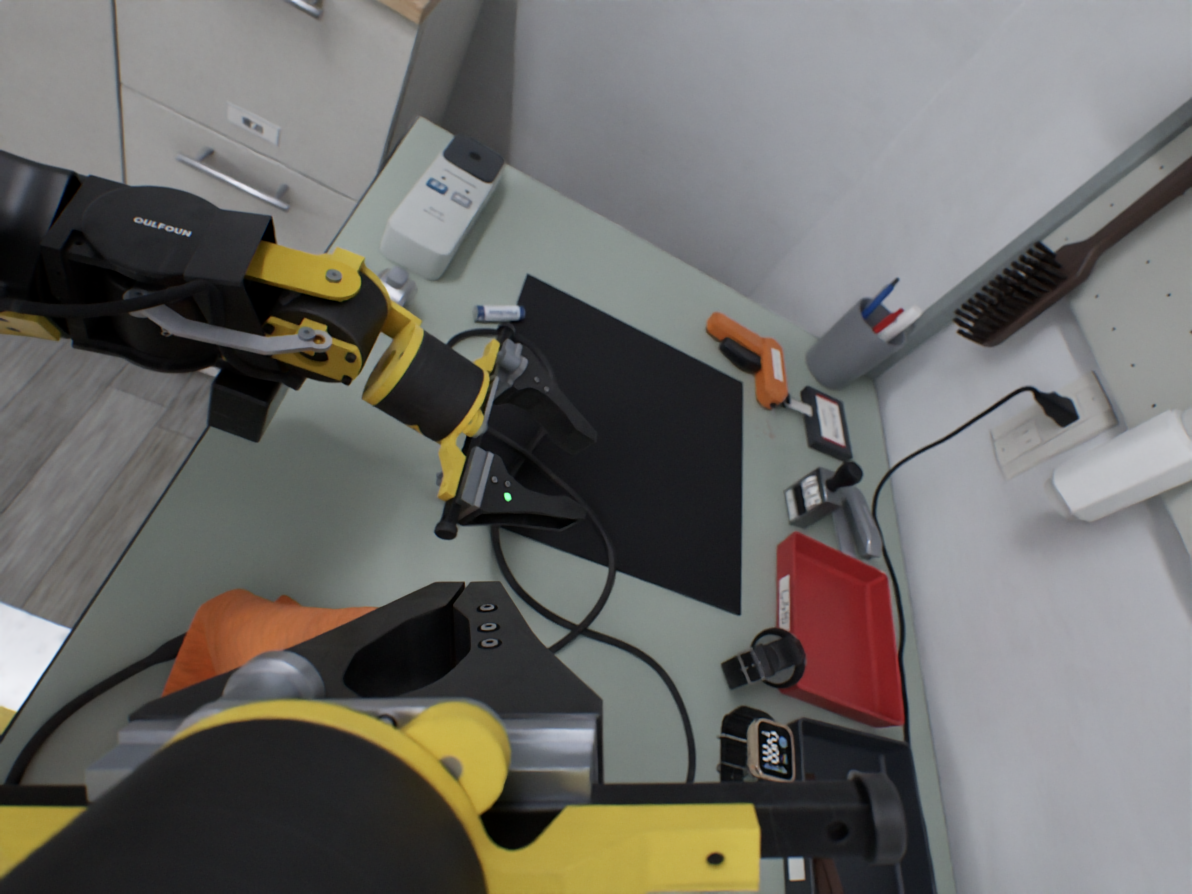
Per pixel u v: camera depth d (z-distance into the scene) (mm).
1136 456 520
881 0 1079
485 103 1289
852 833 104
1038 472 702
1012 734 616
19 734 347
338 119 848
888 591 712
